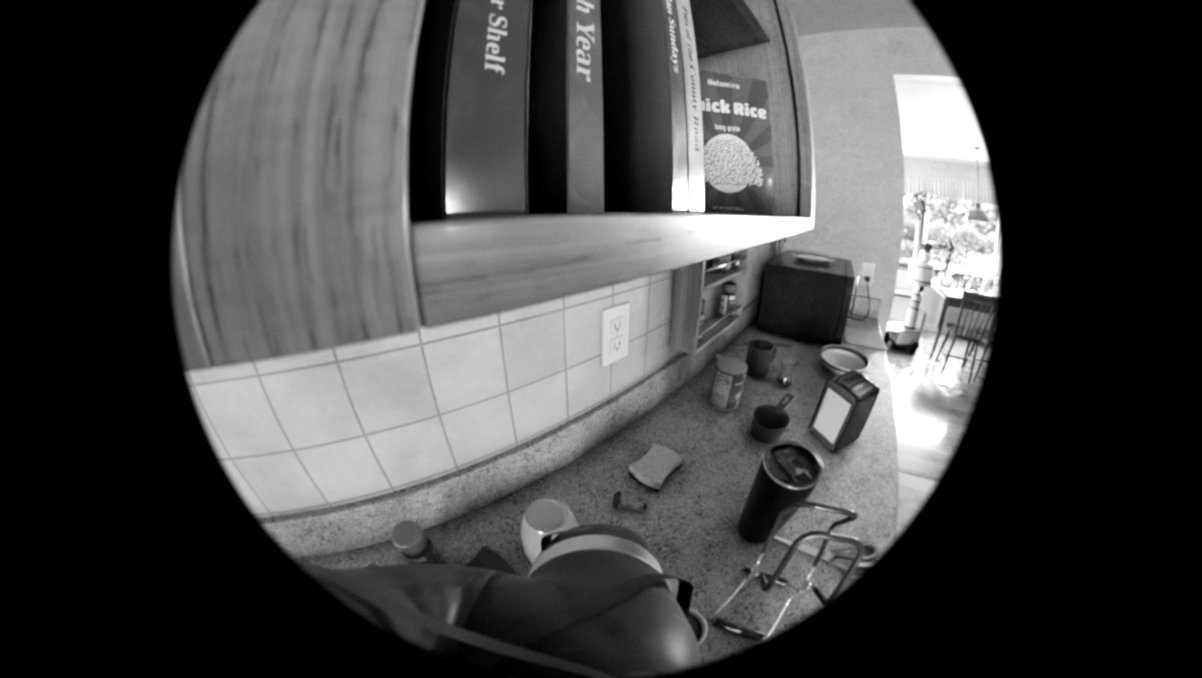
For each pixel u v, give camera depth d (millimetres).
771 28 315
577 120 128
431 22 107
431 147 95
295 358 199
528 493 400
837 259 1036
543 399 433
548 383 436
